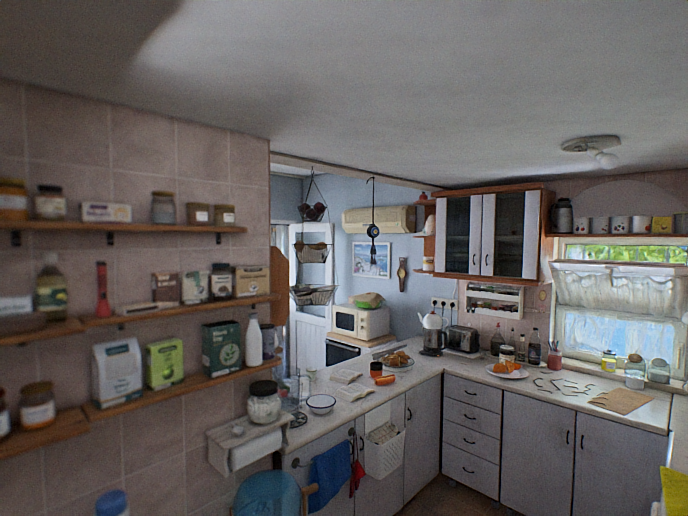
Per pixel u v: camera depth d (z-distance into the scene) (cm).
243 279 140.1
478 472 245.3
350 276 401.3
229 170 140.7
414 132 141.9
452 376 255.4
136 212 118.0
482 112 119.0
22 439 90.5
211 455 138.1
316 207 201.5
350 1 63.3
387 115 122.3
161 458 127.7
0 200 86.7
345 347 339.8
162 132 122.5
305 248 197.9
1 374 96.6
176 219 127.2
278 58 83.6
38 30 72.6
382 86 98.8
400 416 224.7
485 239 261.7
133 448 121.0
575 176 241.3
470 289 299.8
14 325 86.3
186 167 128.8
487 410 239.6
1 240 95.3
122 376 110.0
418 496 255.6
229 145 140.2
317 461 166.0
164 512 129.4
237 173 143.2
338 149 169.7
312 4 64.1
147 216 120.5
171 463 130.3
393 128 136.8
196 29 72.0
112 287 114.2
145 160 119.2
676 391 215.9
